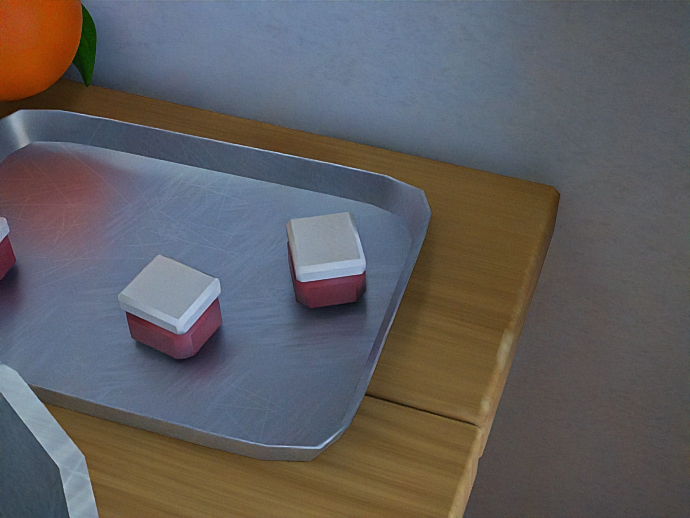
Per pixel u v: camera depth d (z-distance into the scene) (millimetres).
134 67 699
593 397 769
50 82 635
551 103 606
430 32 601
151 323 515
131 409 507
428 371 526
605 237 661
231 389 515
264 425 500
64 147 643
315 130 683
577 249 676
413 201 590
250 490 480
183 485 483
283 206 605
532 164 641
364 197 604
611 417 777
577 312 715
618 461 810
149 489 481
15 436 169
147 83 705
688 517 828
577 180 638
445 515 470
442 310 554
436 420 506
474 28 589
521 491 881
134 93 716
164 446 497
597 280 688
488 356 532
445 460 490
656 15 546
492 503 908
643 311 693
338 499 476
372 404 513
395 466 488
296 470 487
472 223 599
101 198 611
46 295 559
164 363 527
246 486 482
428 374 525
